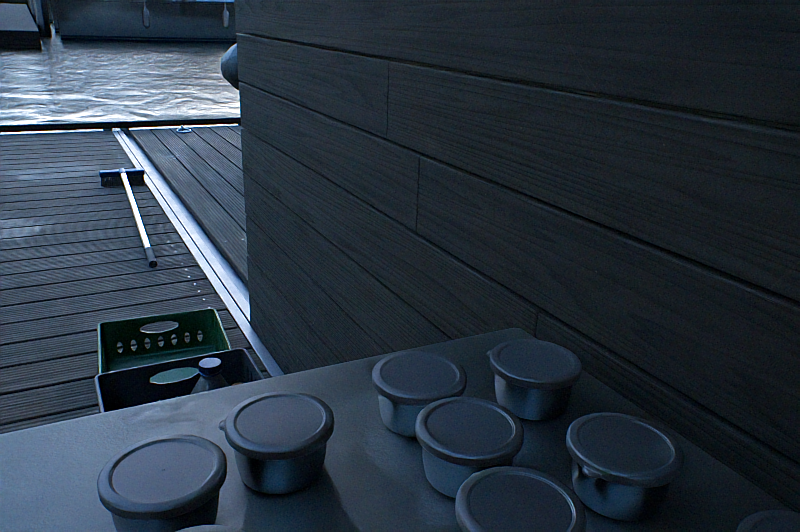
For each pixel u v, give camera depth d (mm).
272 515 449
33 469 486
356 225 1268
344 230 1324
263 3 1588
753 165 538
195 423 544
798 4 493
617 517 451
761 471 569
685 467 512
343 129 1266
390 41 1053
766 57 519
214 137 5037
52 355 1909
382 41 1077
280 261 1750
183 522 407
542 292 798
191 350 1949
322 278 1477
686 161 593
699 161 582
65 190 3529
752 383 566
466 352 671
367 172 1196
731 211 561
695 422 623
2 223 2987
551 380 539
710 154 571
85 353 1929
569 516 396
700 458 523
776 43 510
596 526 450
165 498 401
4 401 1689
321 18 1288
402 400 512
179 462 433
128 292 2333
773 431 555
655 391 661
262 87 1685
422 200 1029
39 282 2389
